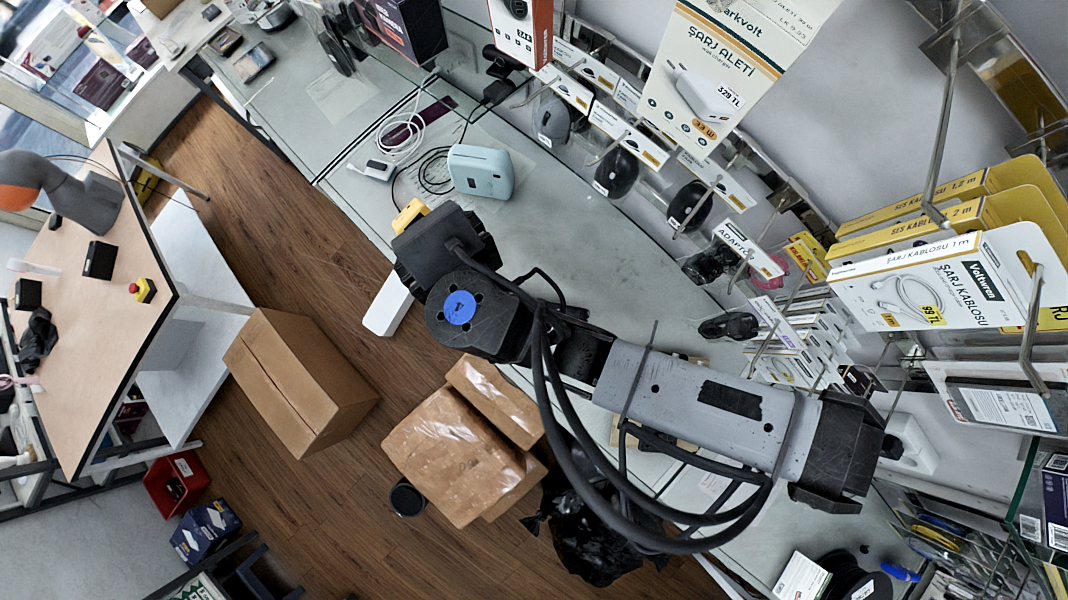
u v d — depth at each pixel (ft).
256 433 4.898
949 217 0.415
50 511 2.457
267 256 5.391
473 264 0.766
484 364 4.049
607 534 3.736
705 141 0.808
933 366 0.697
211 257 4.620
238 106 5.192
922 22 0.401
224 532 4.132
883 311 0.621
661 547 0.284
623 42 1.150
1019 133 0.365
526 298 0.773
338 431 4.262
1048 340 0.414
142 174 5.199
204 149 5.809
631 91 1.160
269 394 3.677
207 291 4.527
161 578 3.242
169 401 4.222
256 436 4.889
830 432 0.551
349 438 4.934
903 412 1.276
